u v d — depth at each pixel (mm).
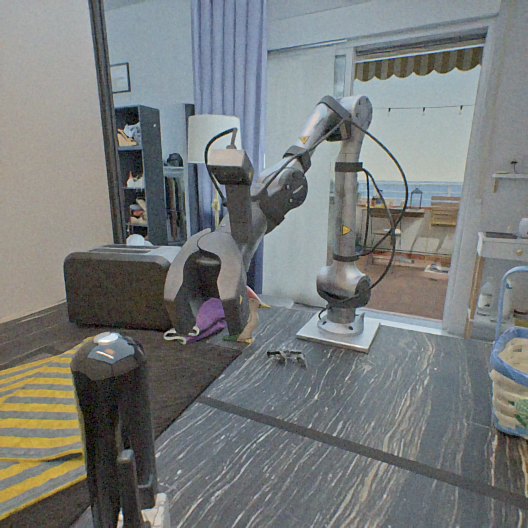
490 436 500
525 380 439
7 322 871
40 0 893
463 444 484
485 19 2294
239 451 468
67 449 437
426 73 3387
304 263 3249
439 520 377
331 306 790
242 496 402
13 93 863
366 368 676
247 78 2576
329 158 2912
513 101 2282
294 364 688
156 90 3444
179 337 754
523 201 2380
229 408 555
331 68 2719
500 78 2265
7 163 870
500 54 2257
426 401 577
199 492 406
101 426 258
